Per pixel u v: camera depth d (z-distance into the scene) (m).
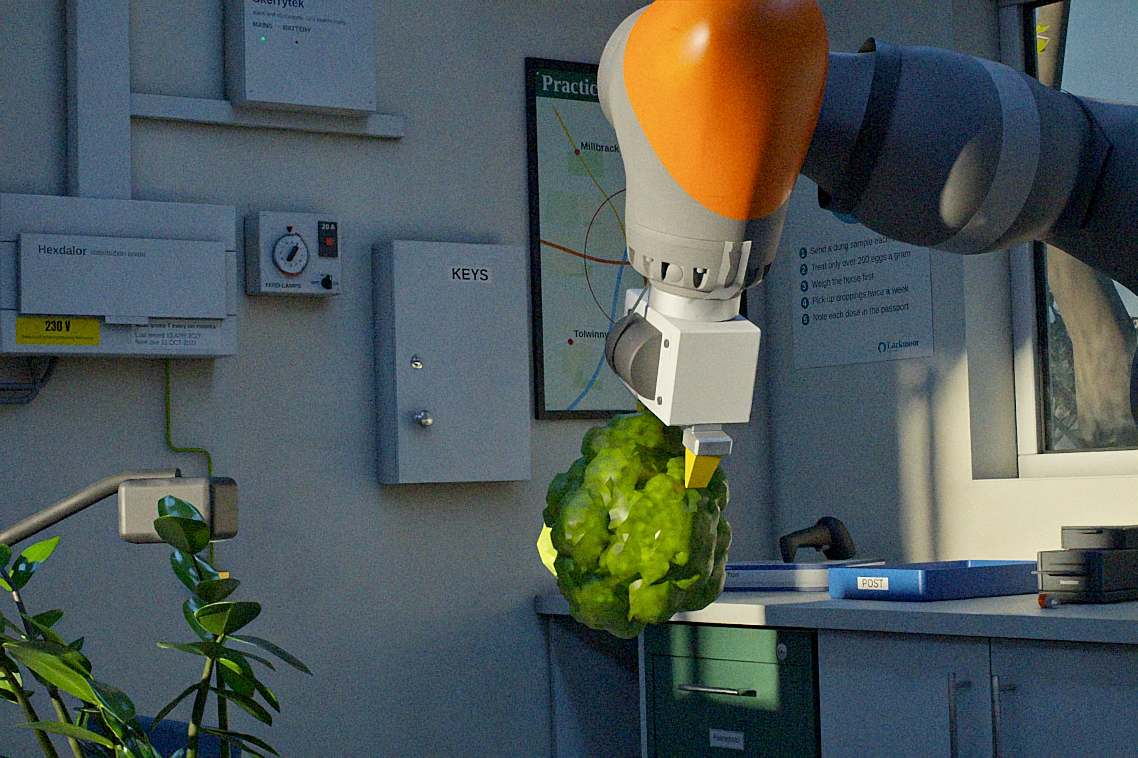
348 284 4.009
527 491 4.216
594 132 4.363
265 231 3.845
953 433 4.136
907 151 1.396
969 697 3.269
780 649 3.635
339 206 4.008
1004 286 4.181
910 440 4.234
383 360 4.003
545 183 4.283
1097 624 3.026
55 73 3.694
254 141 3.912
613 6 4.417
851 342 4.376
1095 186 1.516
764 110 1.301
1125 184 1.499
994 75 1.413
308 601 3.918
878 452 4.310
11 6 3.654
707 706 3.803
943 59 1.408
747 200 1.329
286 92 3.868
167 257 3.673
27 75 3.663
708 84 1.288
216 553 3.816
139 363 3.753
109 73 3.698
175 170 3.816
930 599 3.570
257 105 3.860
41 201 3.562
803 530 4.172
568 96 4.330
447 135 4.159
